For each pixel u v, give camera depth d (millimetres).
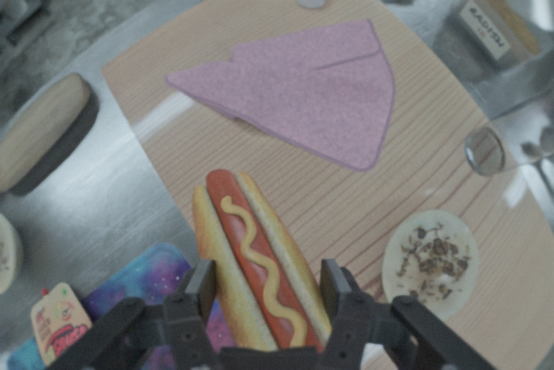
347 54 309
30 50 1307
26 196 291
